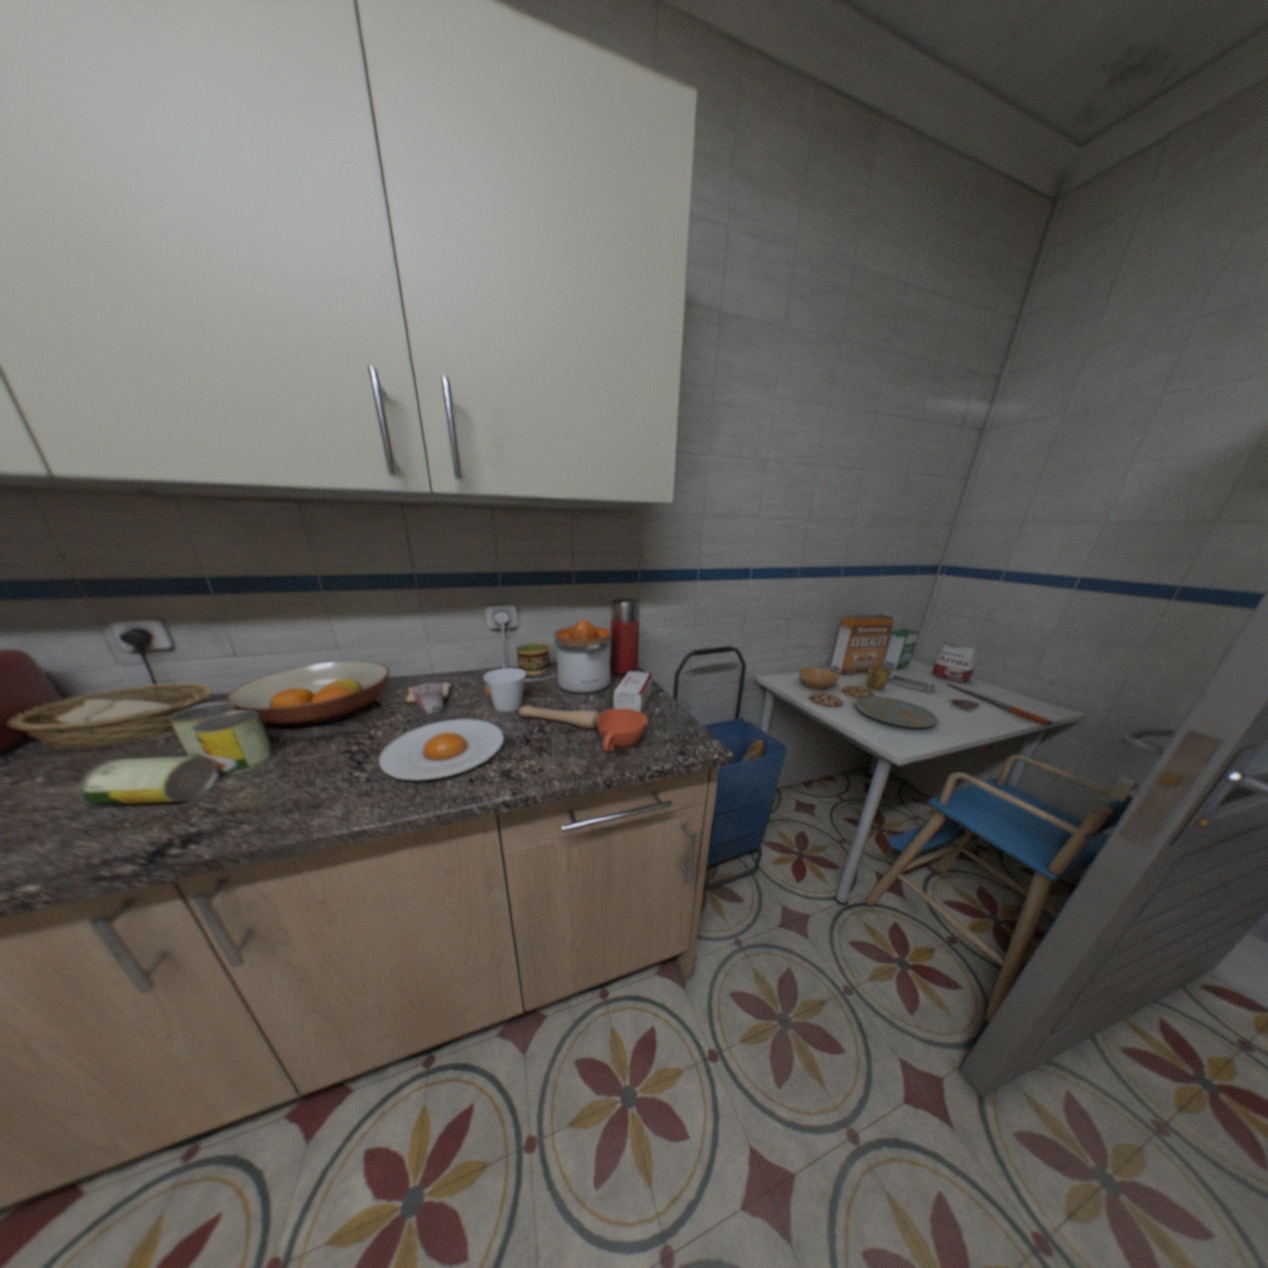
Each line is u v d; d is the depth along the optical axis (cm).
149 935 52.5
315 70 46.8
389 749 69.0
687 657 122.0
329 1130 76.3
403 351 58.4
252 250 50.1
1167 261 102.8
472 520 99.1
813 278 105.7
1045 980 69.4
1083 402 119.6
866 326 115.4
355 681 91.5
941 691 137.3
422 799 58.8
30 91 41.2
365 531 92.4
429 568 99.8
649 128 58.7
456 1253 63.7
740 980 103.1
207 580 86.1
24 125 41.8
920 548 155.8
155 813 54.9
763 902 124.9
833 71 90.1
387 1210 67.5
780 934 115.1
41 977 49.9
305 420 57.5
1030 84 95.5
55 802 56.6
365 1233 65.3
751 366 108.5
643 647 129.4
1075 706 128.2
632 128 58.0
